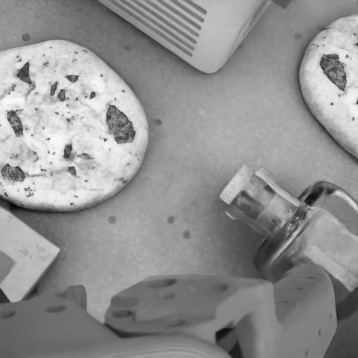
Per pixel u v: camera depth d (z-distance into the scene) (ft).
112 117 0.834
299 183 0.898
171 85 0.916
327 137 0.926
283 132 0.918
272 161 0.902
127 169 0.823
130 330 0.255
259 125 0.916
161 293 0.285
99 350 0.226
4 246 0.760
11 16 0.913
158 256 0.839
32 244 0.765
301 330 0.361
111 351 0.225
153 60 0.924
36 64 0.846
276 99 0.933
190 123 0.902
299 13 0.982
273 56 0.953
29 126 0.816
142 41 0.930
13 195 0.795
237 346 0.282
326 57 0.904
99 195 0.812
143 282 0.311
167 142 0.889
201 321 0.255
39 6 0.924
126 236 0.841
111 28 0.929
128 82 0.908
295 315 0.361
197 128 0.901
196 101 0.914
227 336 0.264
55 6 0.927
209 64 0.862
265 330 0.313
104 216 0.845
